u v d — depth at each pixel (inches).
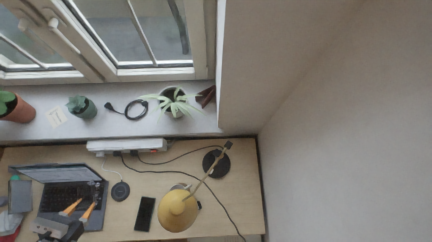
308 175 20.96
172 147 41.47
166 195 26.15
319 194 18.91
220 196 38.33
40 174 34.17
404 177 10.44
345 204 15.22
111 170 39.74
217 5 22.06
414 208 9.98
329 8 13.00
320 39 15.75
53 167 32.24
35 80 36.97
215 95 39.81
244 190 38.75
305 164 21.55
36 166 31.71
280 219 30.42
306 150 21.21
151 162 40.37
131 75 36.79
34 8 23.78
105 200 37.35
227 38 15.20
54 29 23.50
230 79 20.97
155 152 41.08
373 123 12.31
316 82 18.73
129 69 37.08
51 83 38.20
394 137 10.93
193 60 33.31
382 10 11.39
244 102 26.82
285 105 26.71
